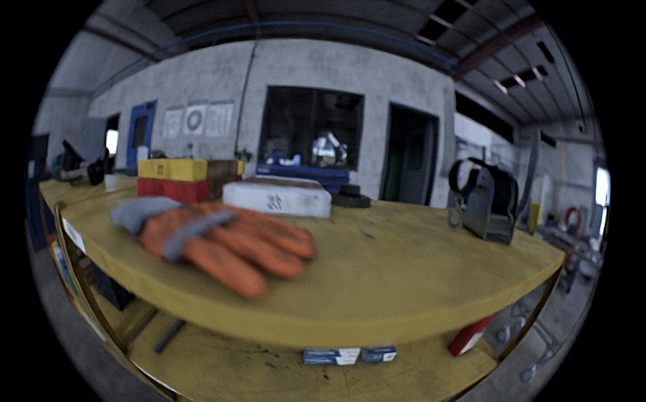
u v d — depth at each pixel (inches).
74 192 6.87
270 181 15.59
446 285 4.96
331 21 200.20
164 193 10.71
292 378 12.38
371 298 4.54
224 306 3.56
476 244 8.93
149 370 6.74
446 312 3.75
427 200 103.03
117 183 14.31
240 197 11.12
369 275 5.74
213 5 132.77
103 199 7.93
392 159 151.28
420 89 86.96
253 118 90.24
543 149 196.85
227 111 88.63
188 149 92.25
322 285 5.03
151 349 9.44
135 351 7.70
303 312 3.85
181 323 14.88
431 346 15.62
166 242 4.65
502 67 143.98
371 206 17.91
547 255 5.63
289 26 217.52
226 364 12.25
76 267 4.33
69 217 3.36
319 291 4.74
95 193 8.66
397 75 85.45
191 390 7.41
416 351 15.37
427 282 5.25
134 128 86.45
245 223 6.25
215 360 12.26
